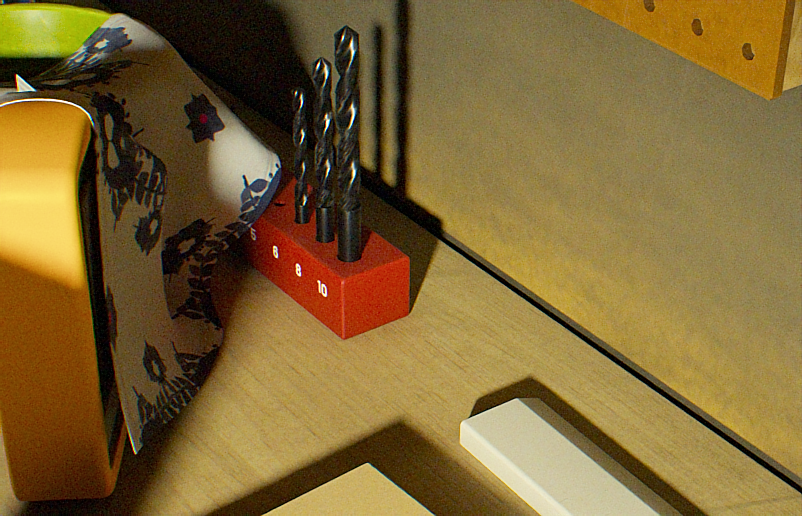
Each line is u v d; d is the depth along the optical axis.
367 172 0.773
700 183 0.590
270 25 0.800
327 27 0.759
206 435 0.581
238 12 0.822
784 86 0.516
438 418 0.607
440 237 0.740
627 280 0.642
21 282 0.481
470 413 0.612
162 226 0.596
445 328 0.664
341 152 0.617
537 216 0.676
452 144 0.708
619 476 0.573
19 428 0.509
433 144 0.720
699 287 0.609
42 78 0.607
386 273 0.647
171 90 0.606
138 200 0.548
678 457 0.603
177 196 0.633
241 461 0.570
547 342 0.663
